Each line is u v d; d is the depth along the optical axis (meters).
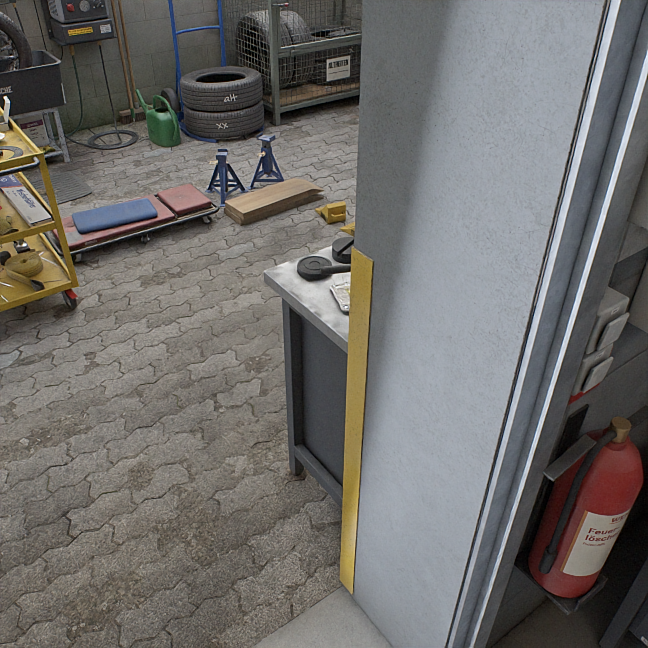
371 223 1.156
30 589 1.930
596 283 0.843
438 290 1.067
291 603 1.905
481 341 1.024
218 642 1.808
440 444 1.227
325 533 2.099
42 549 2.042
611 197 0.750
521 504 1.114
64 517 2.143
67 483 2.254
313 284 1.754
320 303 1.683
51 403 2.578
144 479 2.273
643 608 1.623
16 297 2.943
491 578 1.258
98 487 2.242
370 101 1.037
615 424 1.153
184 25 5.093
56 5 4.251
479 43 0.819
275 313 3.077
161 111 4.834
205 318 3.042
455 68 0.866
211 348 2.863
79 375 2.714
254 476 2.286
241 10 5.284
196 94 4.620
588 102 0.730
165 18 4.976
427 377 1.183
